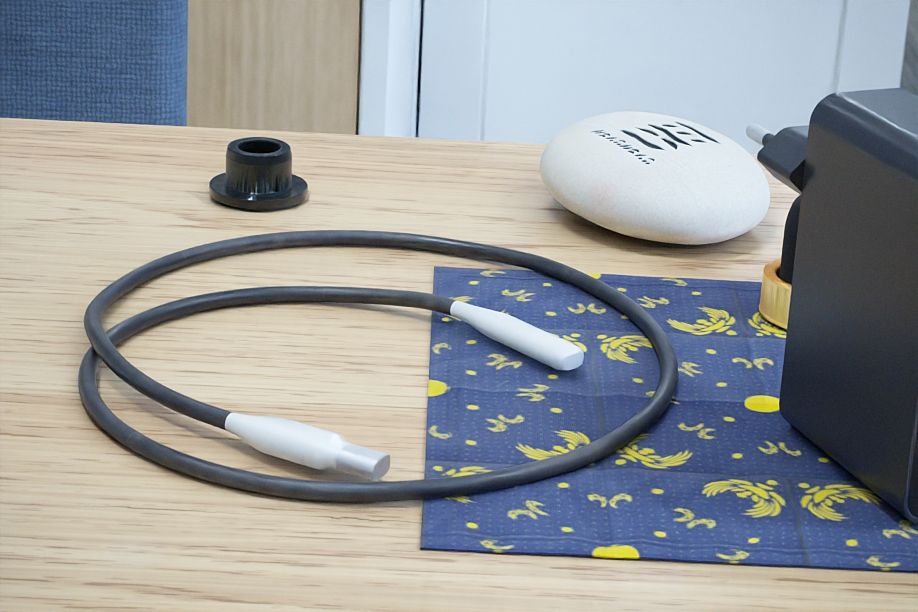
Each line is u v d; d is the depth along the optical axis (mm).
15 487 524
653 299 648
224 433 555
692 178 682
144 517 513
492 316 610
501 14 2097
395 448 552
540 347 595
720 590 495
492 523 517
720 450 557
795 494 538
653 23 2094
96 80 1218
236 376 587
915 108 532
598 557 506
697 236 679
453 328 621
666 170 684
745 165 698
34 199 701
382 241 675
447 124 2134
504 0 2092
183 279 647
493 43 2107
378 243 676
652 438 562
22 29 1209
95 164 734
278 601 482
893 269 515
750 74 2108
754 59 2103
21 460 537
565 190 692
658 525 520
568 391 586
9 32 1209
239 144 709
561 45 2105
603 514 524
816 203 542
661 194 678
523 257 662
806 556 510
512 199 723
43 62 1214
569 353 591
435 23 2100
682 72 2110
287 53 1662
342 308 632
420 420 568
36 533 504
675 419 573
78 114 1222
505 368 598
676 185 680
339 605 481
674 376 587
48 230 677
